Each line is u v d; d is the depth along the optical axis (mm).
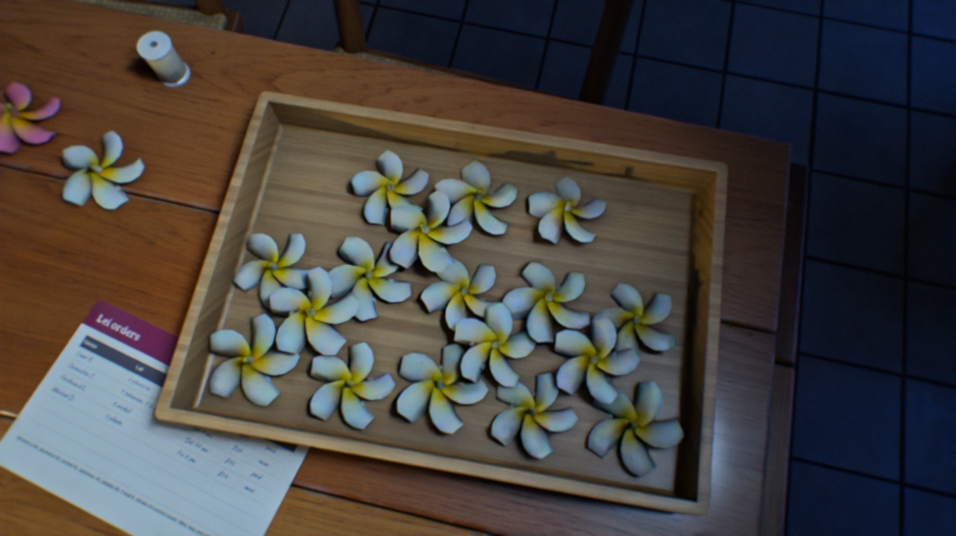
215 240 533
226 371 522
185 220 582
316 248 567
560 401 526
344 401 514
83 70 631
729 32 1561
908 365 1306
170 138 608
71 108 618
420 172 582
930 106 1498
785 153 609
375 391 521
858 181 1436
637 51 1541
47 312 554
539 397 521
